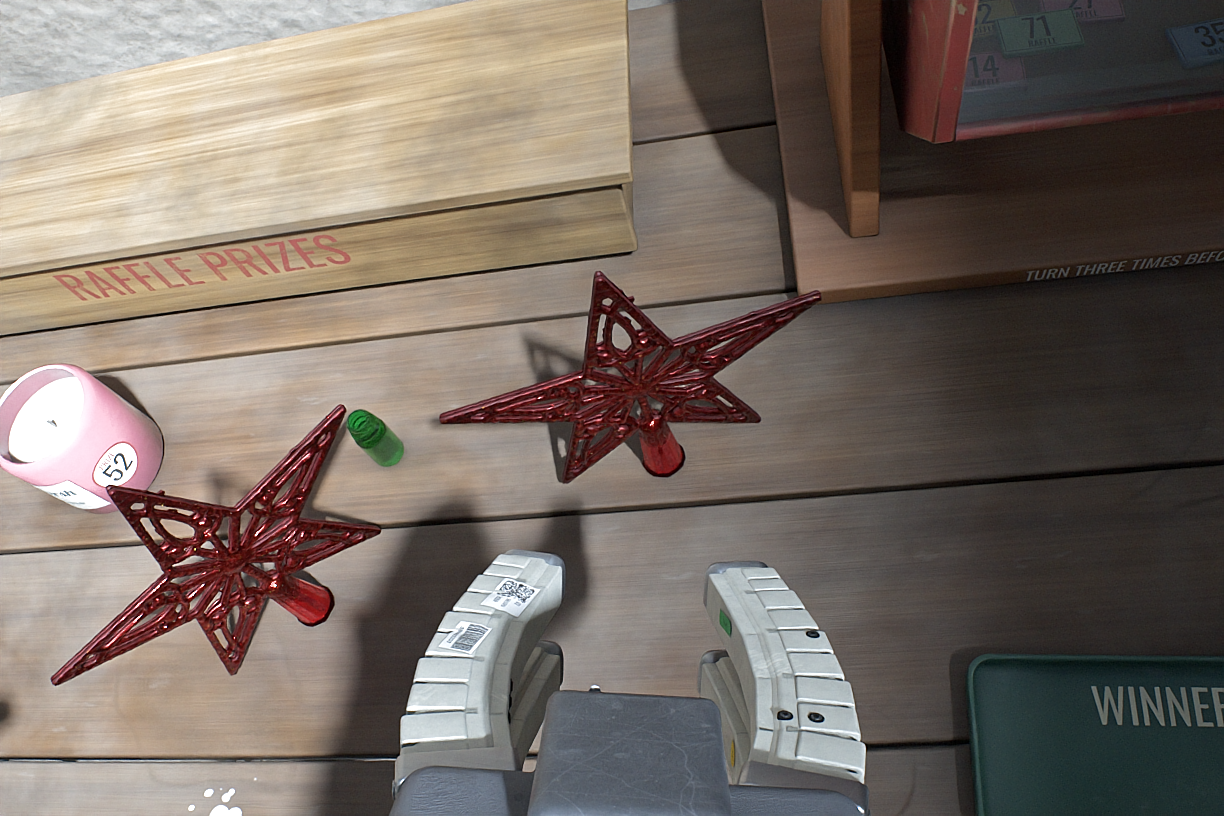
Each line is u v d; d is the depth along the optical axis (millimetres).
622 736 163
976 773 461
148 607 483
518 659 245
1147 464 521
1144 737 460
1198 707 460
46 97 722
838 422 572
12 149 704
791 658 237
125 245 630
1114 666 475
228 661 559
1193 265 563
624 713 170
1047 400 548
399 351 666
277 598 549
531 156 583
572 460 554
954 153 613
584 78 601
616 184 573
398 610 583
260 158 636
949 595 515
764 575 281
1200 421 523
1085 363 553
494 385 636
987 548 521
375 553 603
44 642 629
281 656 587
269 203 616
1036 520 521
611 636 547
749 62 709
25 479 602
